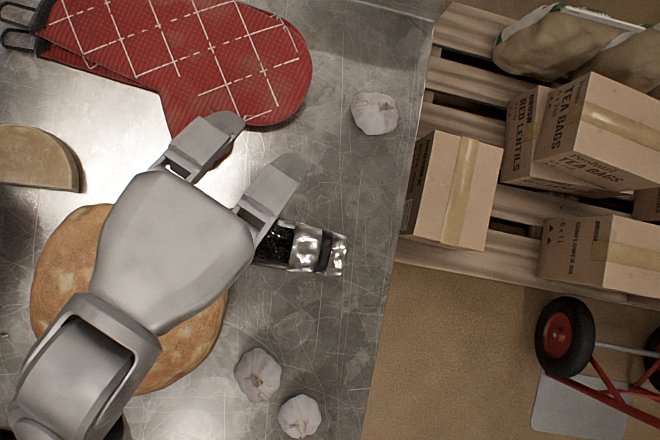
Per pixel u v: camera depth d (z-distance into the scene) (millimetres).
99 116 578
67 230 528
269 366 557
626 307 1643
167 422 575
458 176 1196
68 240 528
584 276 1220
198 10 557
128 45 543
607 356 1625
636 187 1203
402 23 639
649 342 1617
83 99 576
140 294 263
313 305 607
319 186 614
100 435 281
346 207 618
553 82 1504
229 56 557
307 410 563
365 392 612
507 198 1438
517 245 1437
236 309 593
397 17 638
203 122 325
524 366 1578
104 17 539
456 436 1535
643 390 1555
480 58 1575
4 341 552
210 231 283
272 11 614
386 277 622
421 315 1534
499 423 1558
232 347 590
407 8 627
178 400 578
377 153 627
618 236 1157
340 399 607
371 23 633
